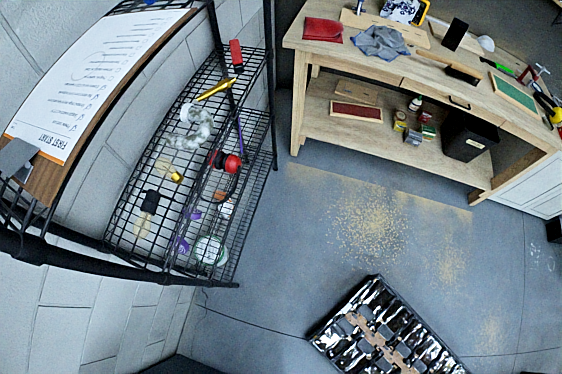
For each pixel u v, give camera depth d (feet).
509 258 4.367
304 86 3.616
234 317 3.920
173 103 2.141
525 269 4.218
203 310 3.937
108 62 0.747
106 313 1.744
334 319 3.526
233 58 2.189
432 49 2.737
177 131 2.498
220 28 2.605
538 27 2.343
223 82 2.115
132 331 2.197
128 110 1.666
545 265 4.214
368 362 3.238
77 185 1.315
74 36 0.924
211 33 2.462
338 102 4.825
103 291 1.705
